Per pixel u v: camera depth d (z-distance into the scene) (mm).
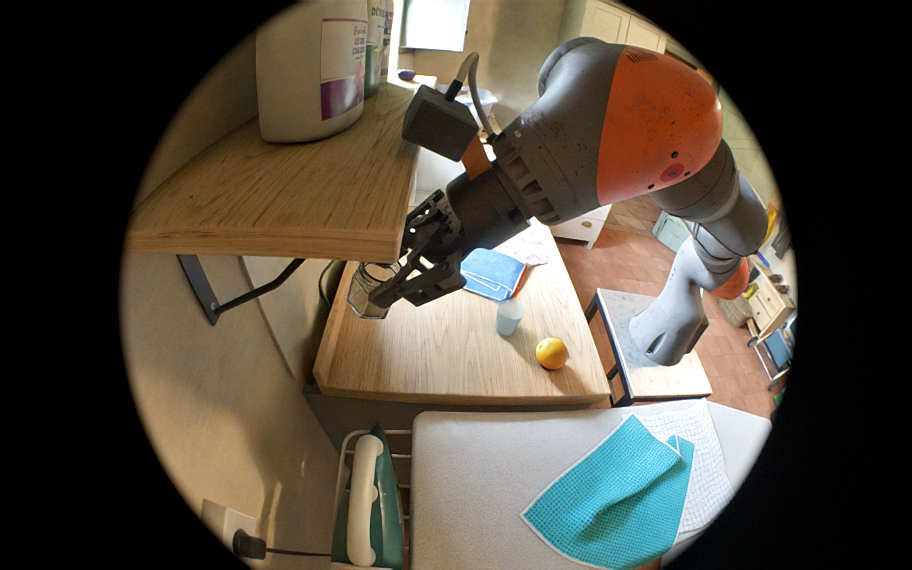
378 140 243
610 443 566
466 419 582
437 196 335
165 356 207
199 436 248
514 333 708
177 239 142
